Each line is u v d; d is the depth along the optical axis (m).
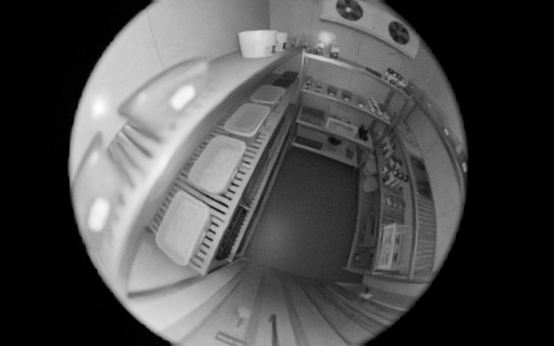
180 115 0.235
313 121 1.433
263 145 0.727
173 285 0.204
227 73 0.358
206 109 0.223
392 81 0.611
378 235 0.771
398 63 0.588
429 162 0.587
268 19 0.792
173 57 0.344
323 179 1.735
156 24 0.150
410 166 0.638
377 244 0.727
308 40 0.926
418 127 0.770
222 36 0.519
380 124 1.335
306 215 1.483
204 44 0.452
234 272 0.681
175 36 0.276
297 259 1.203
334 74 1.154
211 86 0.288
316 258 1.191
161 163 0.159
